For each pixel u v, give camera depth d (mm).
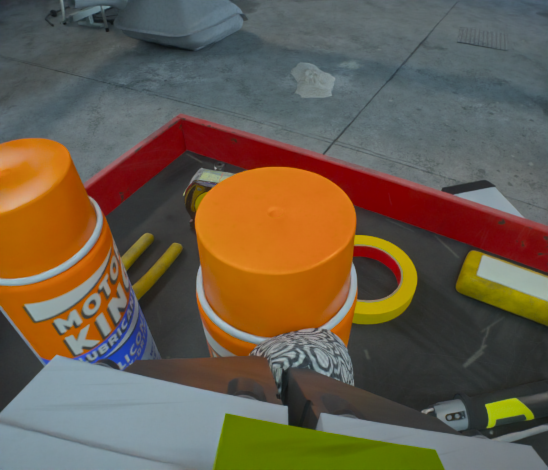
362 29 3104
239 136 595
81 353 279
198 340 430
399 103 2291
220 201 203
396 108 2252
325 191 207
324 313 201
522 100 2338
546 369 398
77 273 240
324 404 98
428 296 465
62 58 2841
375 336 431
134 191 595
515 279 439
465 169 1871
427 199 508
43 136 2117
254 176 216
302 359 135
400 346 422
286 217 195
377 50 2815
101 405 66
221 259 178
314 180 213
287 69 2598
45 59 2844
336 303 205
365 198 555
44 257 226
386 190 530
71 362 75
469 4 3618
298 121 2159
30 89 2514
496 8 3557
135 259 501
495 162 1910
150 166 606
